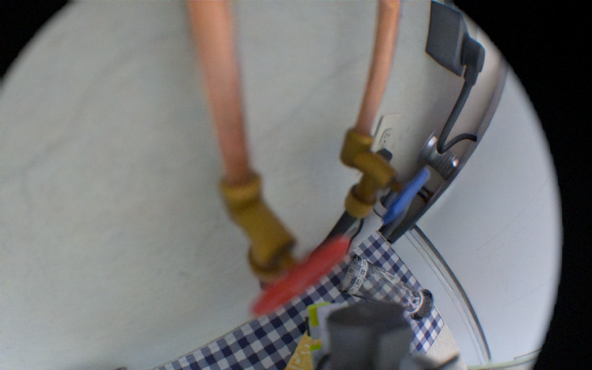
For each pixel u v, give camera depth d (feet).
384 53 0.191
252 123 0.351
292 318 0.972
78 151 0.180
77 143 0.170
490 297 0.595
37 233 0.190
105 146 0.212
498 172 0.376
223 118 0.201
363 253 1.139
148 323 0.854
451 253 0.980
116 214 0.321
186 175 0.366
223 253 0.724
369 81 0.275
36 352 0.329
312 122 0.430
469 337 0.809
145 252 0.463
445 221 0.961
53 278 0.279
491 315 0.563
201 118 0.284
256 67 0.246
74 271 0.326
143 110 0.211
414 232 1.323
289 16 0.164
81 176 0.213
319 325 0.588
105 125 0.186
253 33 0.183
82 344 0.594
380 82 0.258
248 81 0.265
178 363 0.851
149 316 0.792
